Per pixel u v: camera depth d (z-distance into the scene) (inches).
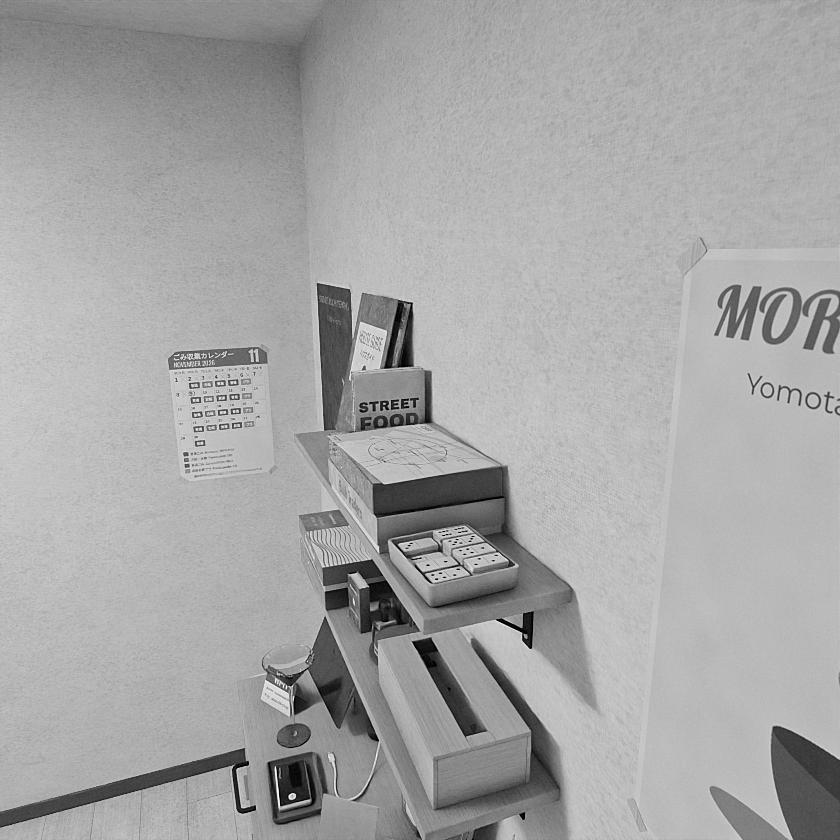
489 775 32.30
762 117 18.38
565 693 31.85
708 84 20.05
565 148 27.41
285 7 61.96
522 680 36.14
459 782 31.79
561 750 32.78
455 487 34.43
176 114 71.15
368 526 34.54
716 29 19.56
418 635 40.70
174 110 70.99
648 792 26.30
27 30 64.83
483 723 33.31
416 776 33.75
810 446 17.93
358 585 46.20
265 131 74.70
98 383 74.86
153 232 73.13
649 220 23.08
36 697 80.97
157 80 69.76
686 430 22.32
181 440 79.65
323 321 75.45
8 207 67.79
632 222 23.93
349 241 61.39
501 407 35.28
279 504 86.14
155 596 83.22
